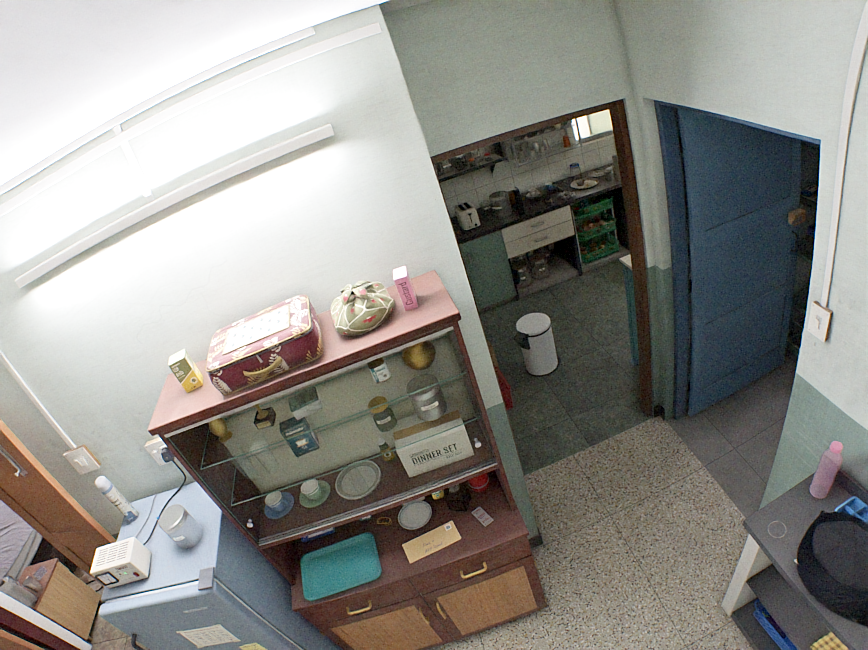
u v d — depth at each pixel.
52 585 2.617
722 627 1.823
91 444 1.734
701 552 2.194
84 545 1.870
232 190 1.421
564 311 4.402
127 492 1.884
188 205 1.410
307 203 1.491
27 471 1.573
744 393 2.936
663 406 2.994
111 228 1.348
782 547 1.344
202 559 1.508
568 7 1.789
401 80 1.368
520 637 2.179
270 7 0.691
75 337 1.516
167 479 1.889
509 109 1.972
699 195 2.176
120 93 0.850
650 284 2.556
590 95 1.999
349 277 1.637
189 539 1.552
